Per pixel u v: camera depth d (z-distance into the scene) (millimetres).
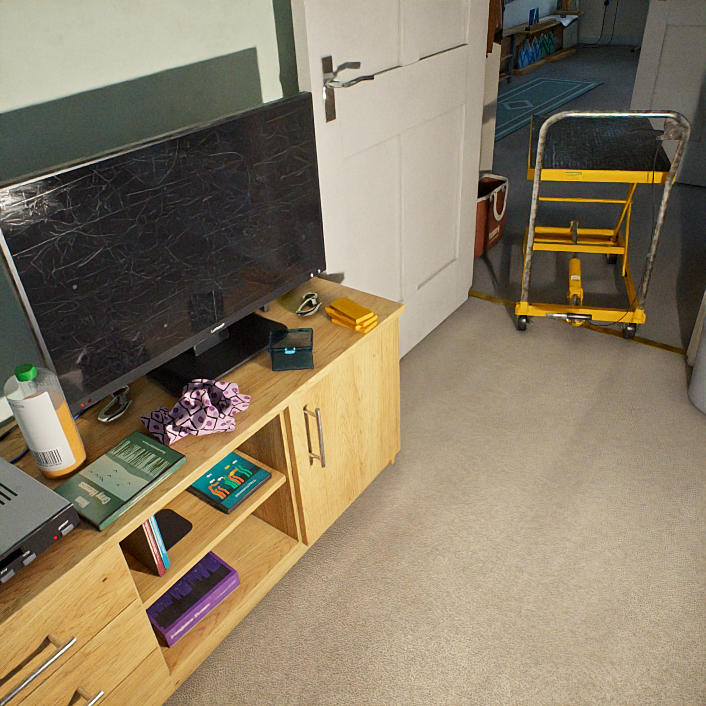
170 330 1285
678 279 2738
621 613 1457
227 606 1434
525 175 3913
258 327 1496
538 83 5961
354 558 1619
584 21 7557
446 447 1941
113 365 1205
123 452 1156
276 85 1600
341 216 1769
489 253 3037
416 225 2128
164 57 1320
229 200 1294
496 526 1682
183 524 1343
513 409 2074
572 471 1833
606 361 2269
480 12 2045
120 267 1147
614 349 2328
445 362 2312
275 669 1387
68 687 1052
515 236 3182
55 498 1018
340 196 1737
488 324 2512
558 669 1357
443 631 1442
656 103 3550
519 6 6332
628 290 2454
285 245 1467
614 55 6936
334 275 1828
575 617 1454
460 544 1639
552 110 5136
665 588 1505
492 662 1377
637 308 2215
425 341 2433
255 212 1360
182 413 1163
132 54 1261
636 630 1421
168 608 1380
